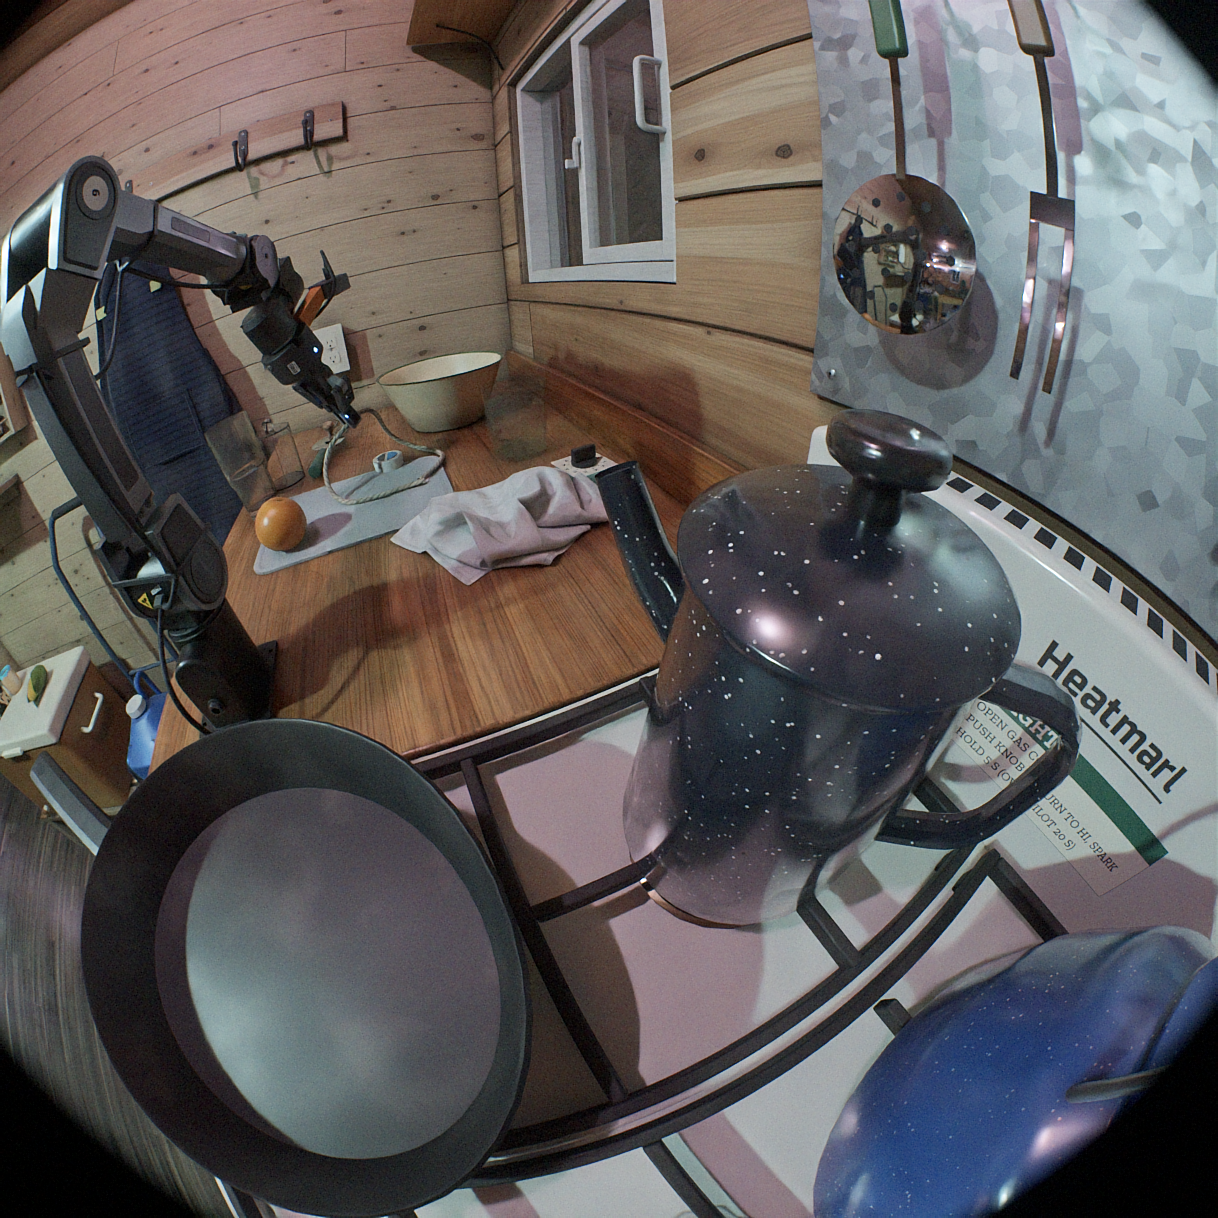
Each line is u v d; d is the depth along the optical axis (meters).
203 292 0.644
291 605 0.403
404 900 0.157
